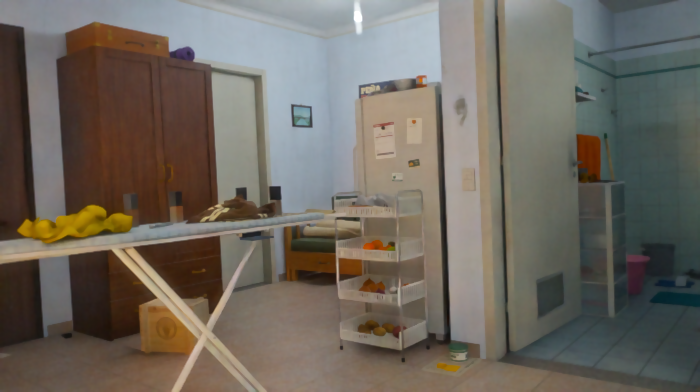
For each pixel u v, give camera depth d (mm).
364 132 3417
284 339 3472
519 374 2688
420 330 3096
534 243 3180
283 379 2763
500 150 3224
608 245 3619
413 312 3267
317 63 5971
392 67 5567
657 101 5133
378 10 5383
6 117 3607
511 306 3008
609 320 3570
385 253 2967
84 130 3656
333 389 2602
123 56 3659
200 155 4133
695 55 4927
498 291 2915
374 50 5693
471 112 2900
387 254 2956
